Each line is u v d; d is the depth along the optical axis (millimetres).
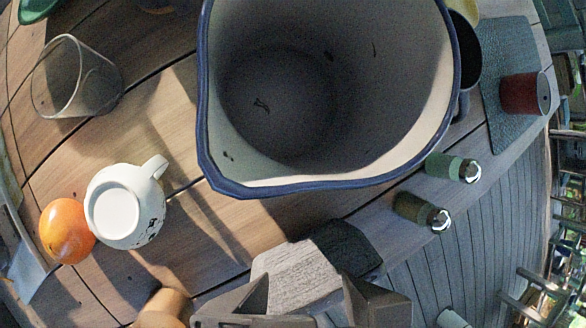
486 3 326
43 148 179
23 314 572
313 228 266
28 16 103
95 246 217
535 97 276
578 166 1488
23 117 158
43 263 181
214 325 87
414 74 109
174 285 252
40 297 180
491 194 1456
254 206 267
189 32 219
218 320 87
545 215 1908
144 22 201
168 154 233
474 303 1669
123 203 163
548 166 1760
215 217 256
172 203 241
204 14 54
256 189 66
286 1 119
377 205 310
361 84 176
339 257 230
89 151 204
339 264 226
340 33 155
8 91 135
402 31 105
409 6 88
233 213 261
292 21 155
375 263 225
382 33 120
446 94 85
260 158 88
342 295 215
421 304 1423
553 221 2054
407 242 336
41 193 183
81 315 212
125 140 216
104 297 225
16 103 148
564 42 1073
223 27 89
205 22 54
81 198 206
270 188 67
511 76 326
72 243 156
